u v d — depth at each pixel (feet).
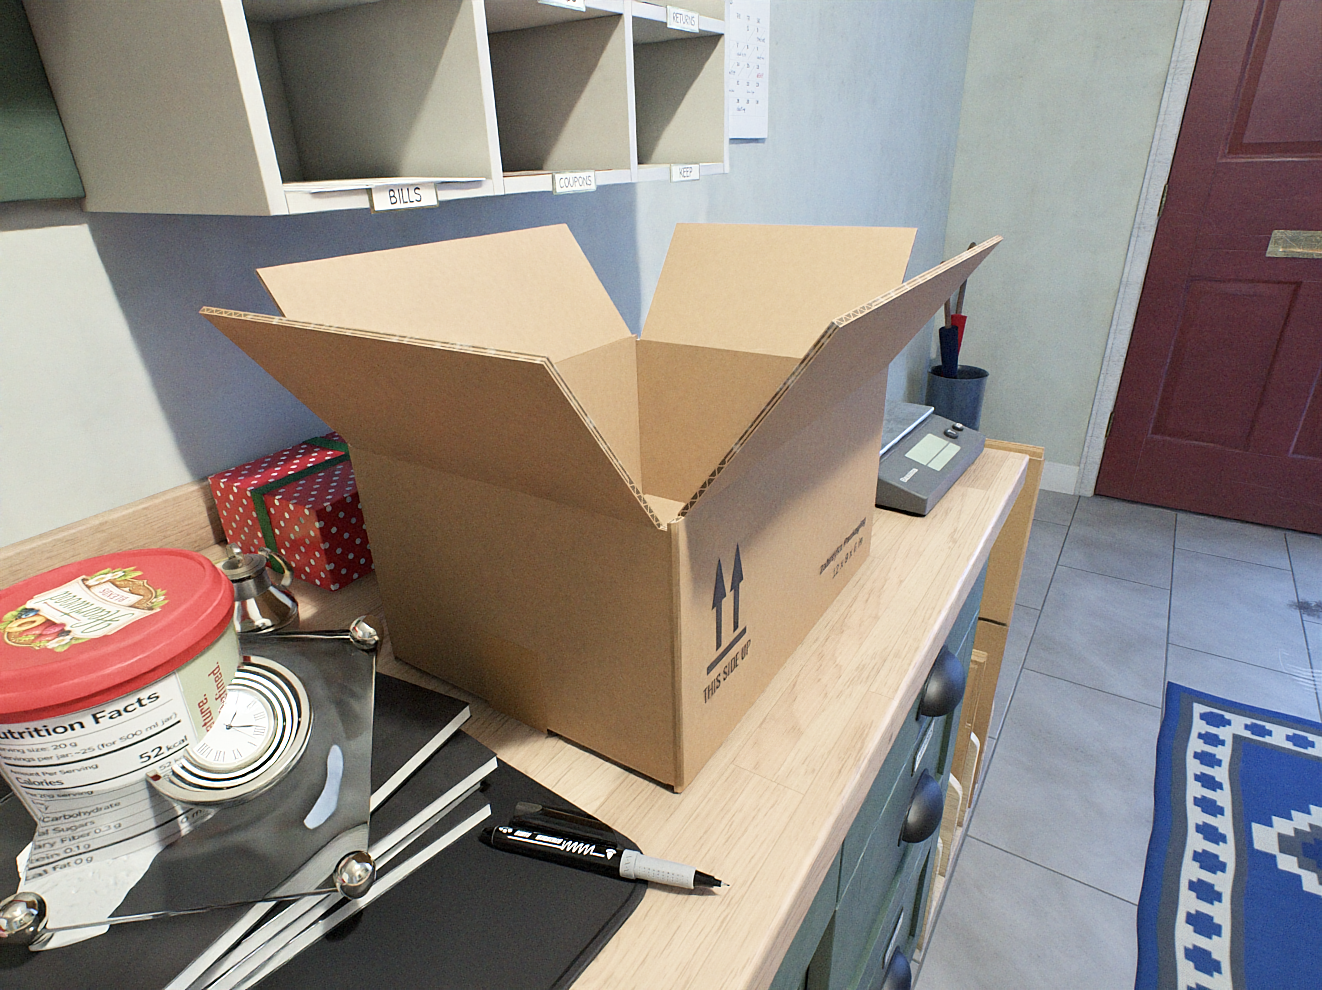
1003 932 4.203
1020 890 4.433
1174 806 4.923
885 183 6.860
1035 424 9.245
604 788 1.374
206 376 2.241
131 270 2.022
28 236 1.826
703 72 2.774
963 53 8.060
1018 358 9.072
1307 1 6.691
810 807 1.319
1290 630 6.628
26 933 0.920
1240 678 6.072
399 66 1.959
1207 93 7.270
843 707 1.549
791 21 4.762
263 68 2.168
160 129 1.578
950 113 8.123
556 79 2.420
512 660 1.476
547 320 2.023
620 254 3.793
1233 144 7.323
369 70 2.020
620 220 3.735
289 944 1.087
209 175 1.544
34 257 1.844
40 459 1.941
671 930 1.120
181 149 1.564
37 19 1.678
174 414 2.189
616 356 2.205
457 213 2.888
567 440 0.997
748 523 1.346
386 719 1.346
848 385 1.494
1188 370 8.193
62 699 0.968
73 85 1.699
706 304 2.175
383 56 1.976
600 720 1.393
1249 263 7.572
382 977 1.064
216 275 2.205
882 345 1.408
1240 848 4.620
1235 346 7.891
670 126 2.922
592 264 3.626
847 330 0.956
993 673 4.442
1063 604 7.109
